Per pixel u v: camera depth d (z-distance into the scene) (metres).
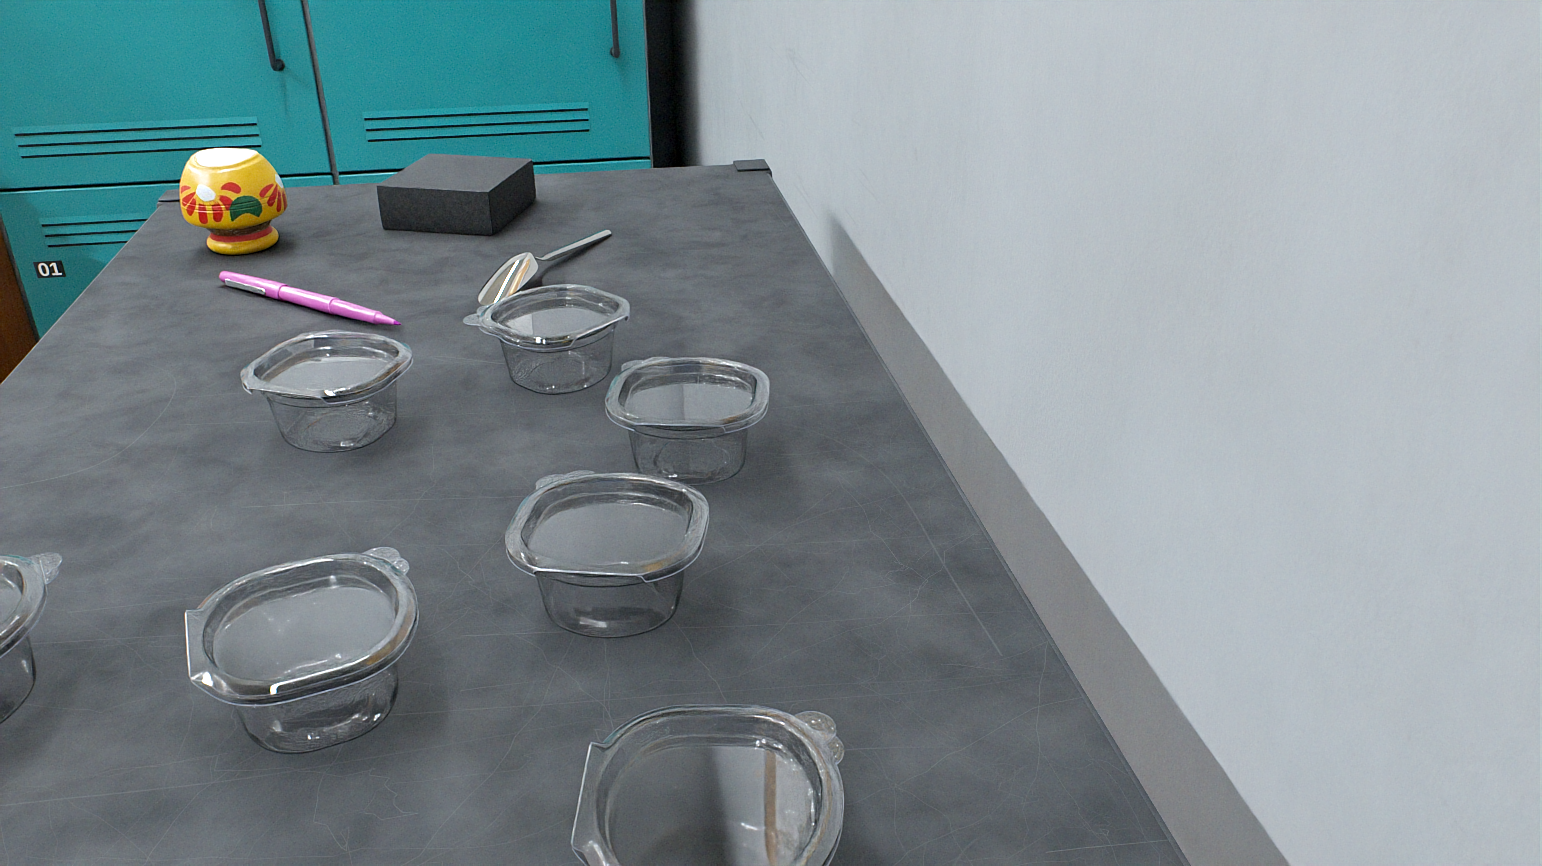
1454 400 0.304
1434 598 0.317
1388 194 0.322
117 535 0.492
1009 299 0.611
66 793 0.366
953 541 0.485
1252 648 0.409
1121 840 0.347
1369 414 0.338
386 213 0.823
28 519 0.503
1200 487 0.435
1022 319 0.596
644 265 0.765
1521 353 0.281
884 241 0.846
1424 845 0.330
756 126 1.363
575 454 0.549
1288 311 0.372
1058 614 0.581
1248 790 0.419
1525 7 0.271
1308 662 0.377
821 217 1.052
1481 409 0.295
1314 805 0.380
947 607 0.446
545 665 0.418
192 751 0.381
